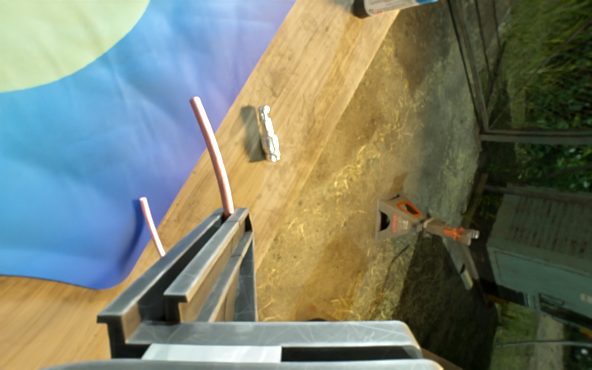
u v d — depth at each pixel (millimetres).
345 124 1630
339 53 335
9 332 182
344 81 348
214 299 76
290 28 284
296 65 296
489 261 3228
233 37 245
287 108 296
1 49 161
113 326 51
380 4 317
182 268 79
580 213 2691
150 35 203
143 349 52
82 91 182
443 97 2410
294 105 302
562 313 3548
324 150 1548
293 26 286
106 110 193
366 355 52
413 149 2199
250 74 261
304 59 302
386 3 312
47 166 176
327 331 56
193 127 234
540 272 2833
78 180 188
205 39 230
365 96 1711
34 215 176
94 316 206
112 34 188
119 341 52
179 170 232
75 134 183
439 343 3375
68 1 173
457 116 2667
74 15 175
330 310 1802
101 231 201
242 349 51
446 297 3248
